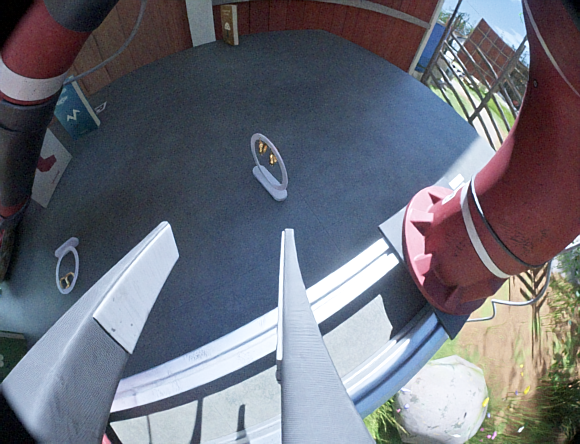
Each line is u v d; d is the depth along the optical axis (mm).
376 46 1298
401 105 492
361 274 236
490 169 144
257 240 275
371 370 183
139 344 186
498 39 950
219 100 412
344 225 299
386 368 180
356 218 307
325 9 841
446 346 922
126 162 311
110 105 407
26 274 154
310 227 292
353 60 620
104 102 418
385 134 411
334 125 400
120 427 108
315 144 367
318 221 298
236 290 243
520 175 104
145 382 138
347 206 314
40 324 129
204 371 161
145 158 318
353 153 368
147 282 60
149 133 350
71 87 206
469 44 1215
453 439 412
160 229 72
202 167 319
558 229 75
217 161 328
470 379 590
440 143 437
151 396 131
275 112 401
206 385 181
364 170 352
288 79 480
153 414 140
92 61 388
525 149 96
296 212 300
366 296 256
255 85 452
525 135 94
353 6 867
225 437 144
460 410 462
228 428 156
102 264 221
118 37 393
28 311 124
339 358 217
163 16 459
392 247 244
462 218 178
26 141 58
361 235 295
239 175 319
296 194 314
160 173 306
